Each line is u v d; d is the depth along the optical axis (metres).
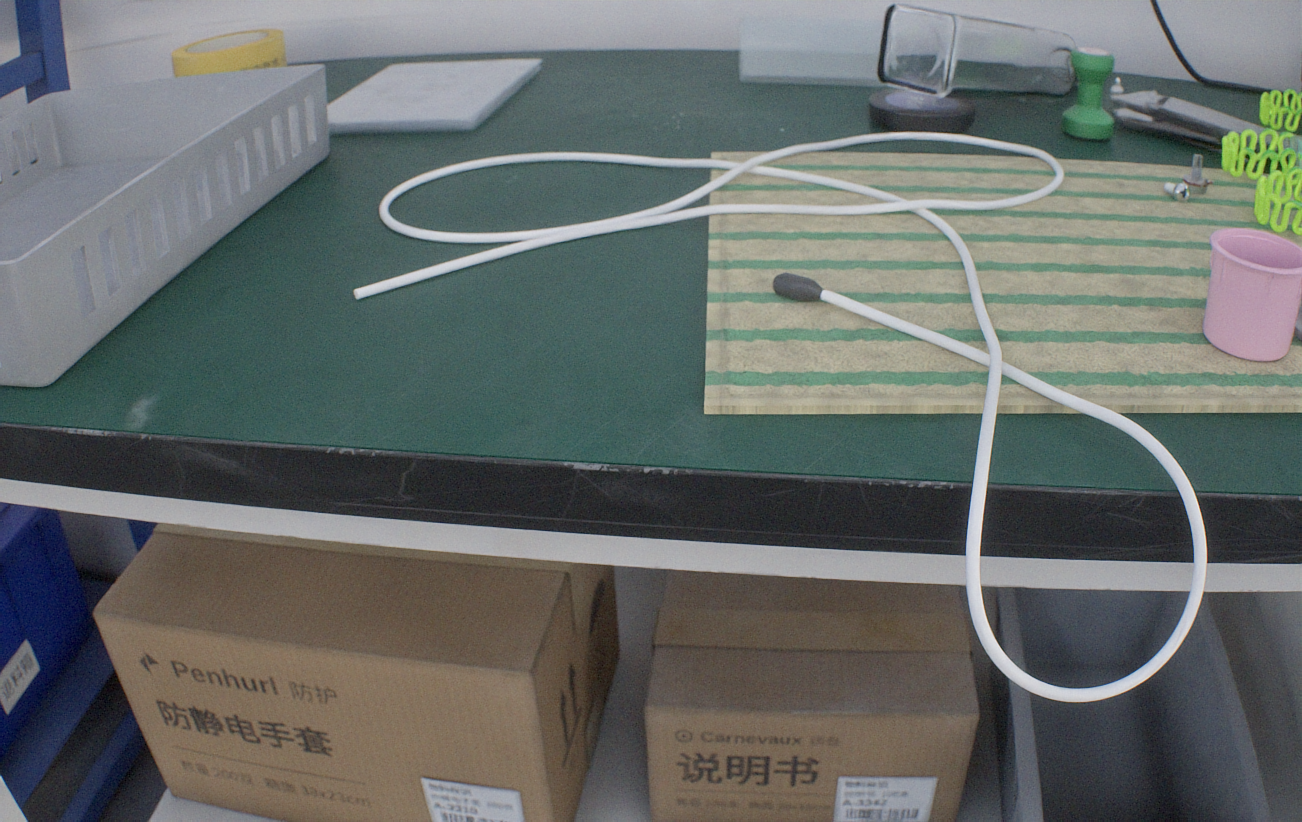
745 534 0.399
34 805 1.204
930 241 0.560
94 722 1.350
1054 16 0.950
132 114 0.752
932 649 0.899
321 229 0.617
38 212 0.684
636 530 0.405
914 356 0.451
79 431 0.427
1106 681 1.050
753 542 0.400
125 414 0.437
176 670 0.850
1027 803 0.747
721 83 0.879
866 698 0.856
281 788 0.904
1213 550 0.373
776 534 0.397
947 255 0.544
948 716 0.839
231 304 0.531
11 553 1.155
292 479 0.419
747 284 0.517
